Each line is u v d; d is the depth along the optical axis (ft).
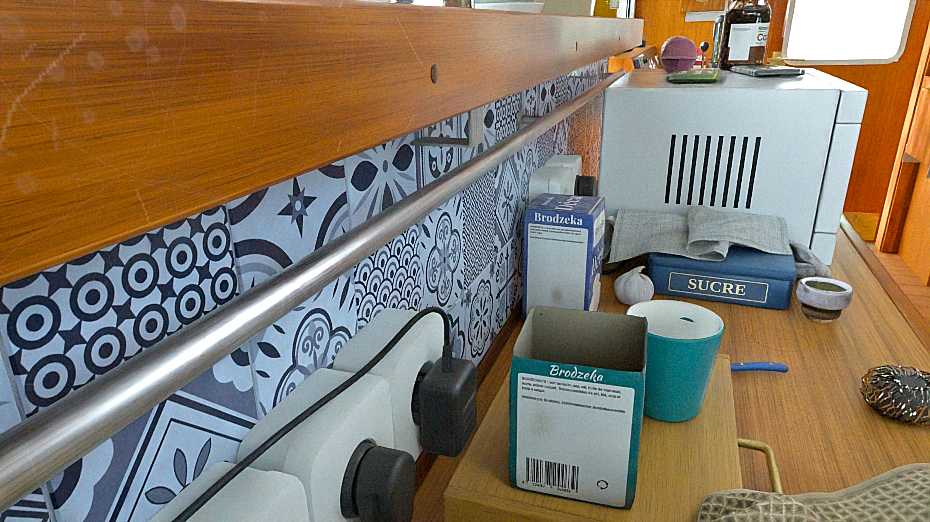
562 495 1.319
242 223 0.908
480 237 2.027
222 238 0.872
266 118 0.594
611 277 3.023
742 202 3.023
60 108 0.402
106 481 0.733
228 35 0.536
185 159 0.504
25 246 0.390
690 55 3.673
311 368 1.128
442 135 1.617
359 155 1.214
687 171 3.058
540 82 1.658
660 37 11.874
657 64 11.233
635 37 4.040
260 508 0.812
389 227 1.044
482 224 2.033
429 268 1.626
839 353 2.300
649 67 9.718
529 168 2.579
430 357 1.320
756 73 3.394
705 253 2.721
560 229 2.300
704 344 1.465
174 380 0.617
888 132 11.493
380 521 1.016
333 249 0.904
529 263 2.395
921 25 10.836
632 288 2.641
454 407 1.218
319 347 1.146
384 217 1.052
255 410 0.984
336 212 1.154
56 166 0.403
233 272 0.901
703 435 1.523
